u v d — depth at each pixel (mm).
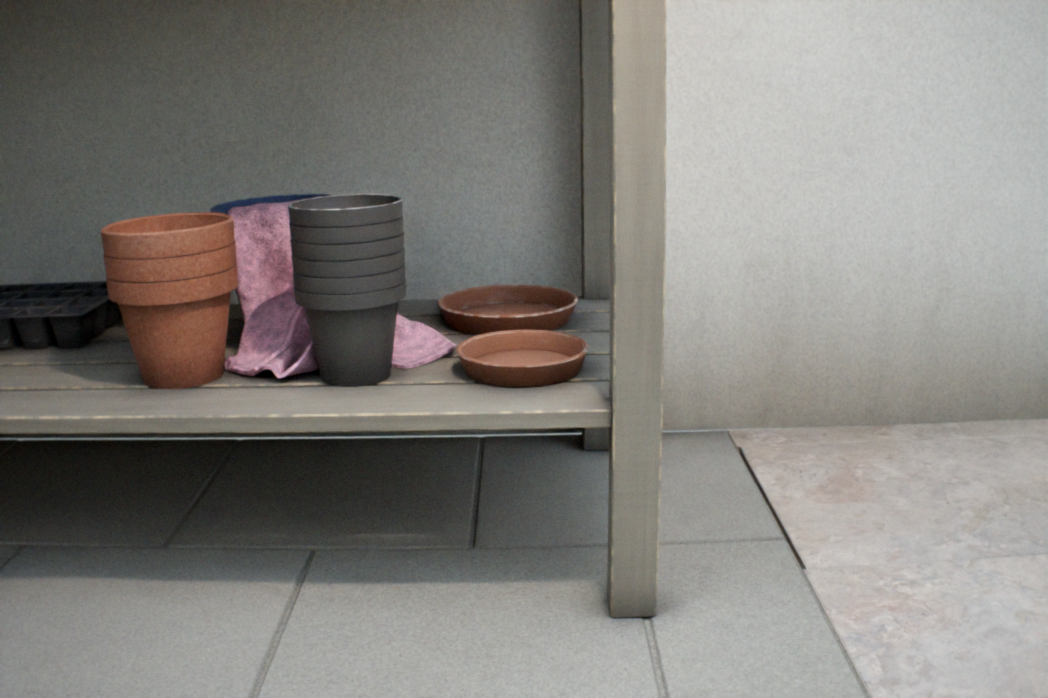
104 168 1510
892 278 1569
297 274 1080
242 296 1223
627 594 1072
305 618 1088
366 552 1242
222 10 1446
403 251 1102
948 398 1627
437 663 1003
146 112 1487
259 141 1503
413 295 1572
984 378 1617
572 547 1257
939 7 1449
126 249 1043
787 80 1482
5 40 1451
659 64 918
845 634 1029
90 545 1257
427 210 1535
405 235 1546
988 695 906
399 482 1455
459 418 1025
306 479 1468
